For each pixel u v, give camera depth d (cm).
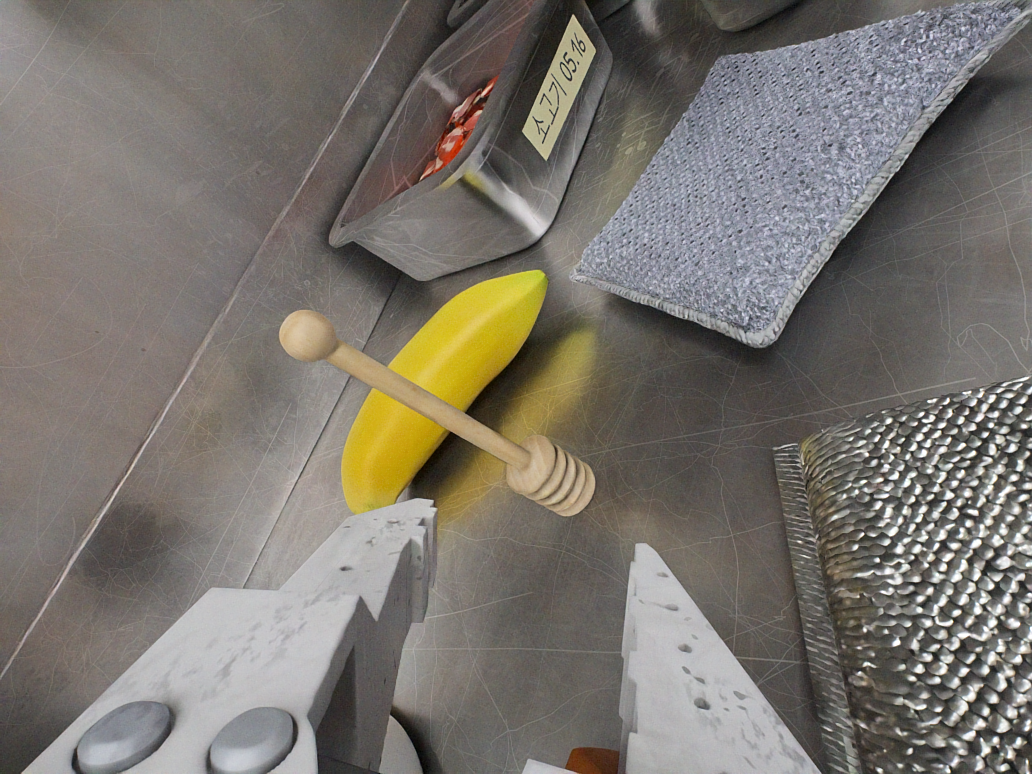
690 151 18.9
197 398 31.7
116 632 29.4
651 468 16.8
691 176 18.3
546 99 27.0
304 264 35.7
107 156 30.0
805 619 11.0
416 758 17.1
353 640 5.7
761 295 14.7
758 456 14.6
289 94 36.4
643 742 5.5
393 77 39.8
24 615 28.2
